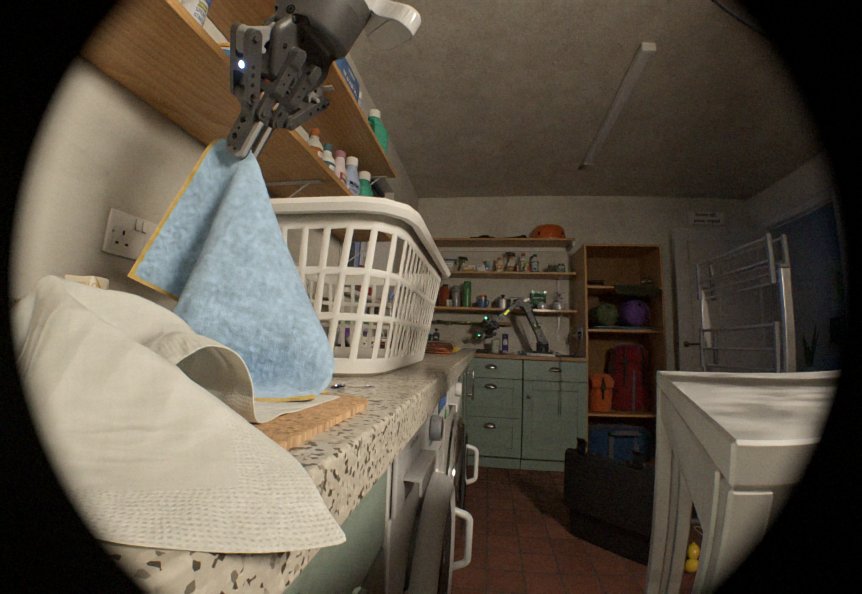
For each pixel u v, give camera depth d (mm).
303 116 347
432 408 452
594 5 1386
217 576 80
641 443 2627
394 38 332
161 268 319
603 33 1530
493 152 2694
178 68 580
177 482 100
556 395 2667
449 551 834
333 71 1038
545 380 2690
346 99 1172
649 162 2667
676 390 246
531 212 3444
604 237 3301
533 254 3266
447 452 1108
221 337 263
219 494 100
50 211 500
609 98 1985
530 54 1710
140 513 79
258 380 284
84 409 117
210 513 90
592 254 3144
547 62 1754
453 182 3245
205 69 589
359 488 188
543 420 2653
